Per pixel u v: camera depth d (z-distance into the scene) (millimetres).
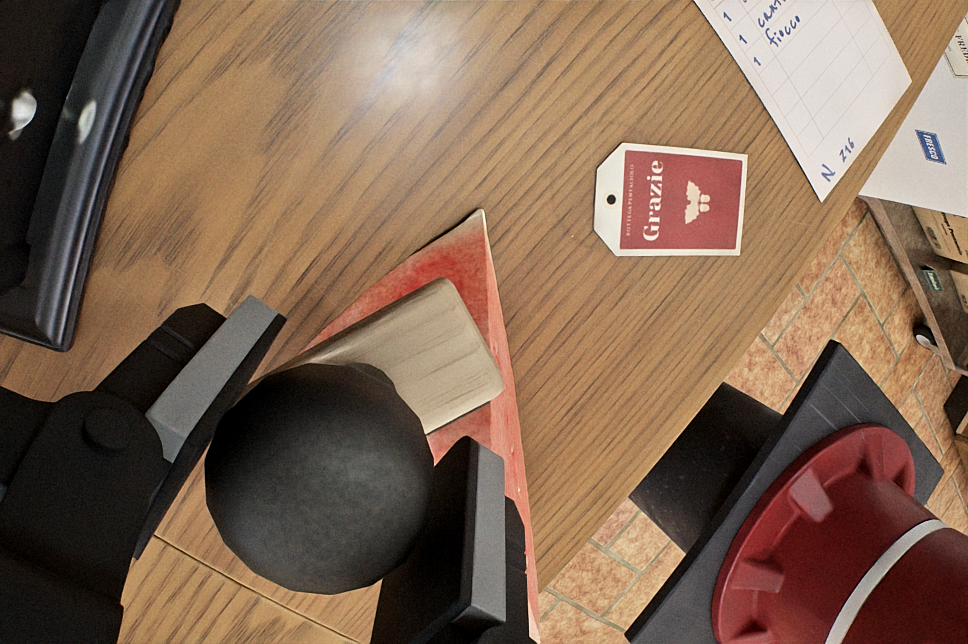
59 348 195
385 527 81
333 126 214
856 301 1537
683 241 268
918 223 1334
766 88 258
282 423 78
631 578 1566
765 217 279
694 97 250
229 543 83
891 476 433
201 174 205
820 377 386
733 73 252
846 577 351
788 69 258
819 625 358
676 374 288
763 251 284
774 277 290
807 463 392
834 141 277
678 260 271
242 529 79
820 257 1450
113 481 52
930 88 758
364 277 233
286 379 83
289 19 198
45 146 163
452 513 89
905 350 1666
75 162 173
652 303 273
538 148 238
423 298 127
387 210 229
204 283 217
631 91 242
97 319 208
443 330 128
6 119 125
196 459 78
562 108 236
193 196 207
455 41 217
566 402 275
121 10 162
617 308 269
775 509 394
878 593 327
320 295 231
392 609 87
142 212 202
